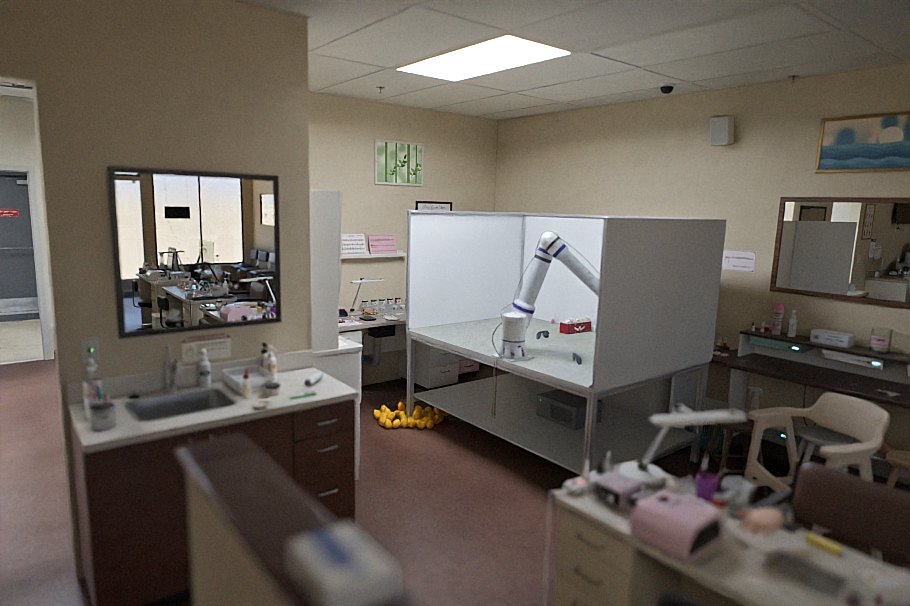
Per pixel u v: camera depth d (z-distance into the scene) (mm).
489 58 3763
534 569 2931
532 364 3783
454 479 3876
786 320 4224
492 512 3469
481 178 6379
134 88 2605
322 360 3551
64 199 2506
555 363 3824
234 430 2580
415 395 4842
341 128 5283
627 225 3252
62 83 2442
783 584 1644
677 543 1746
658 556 1798
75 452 2498
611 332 3305
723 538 1870
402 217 5824
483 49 3553
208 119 2814
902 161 3608
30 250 8975
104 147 2568
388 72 4265
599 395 3356
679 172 4782
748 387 4353
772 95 4176
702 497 2102
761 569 1712
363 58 3871
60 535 3108
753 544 1841
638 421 4384
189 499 1465
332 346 3580
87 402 2441
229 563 1233
